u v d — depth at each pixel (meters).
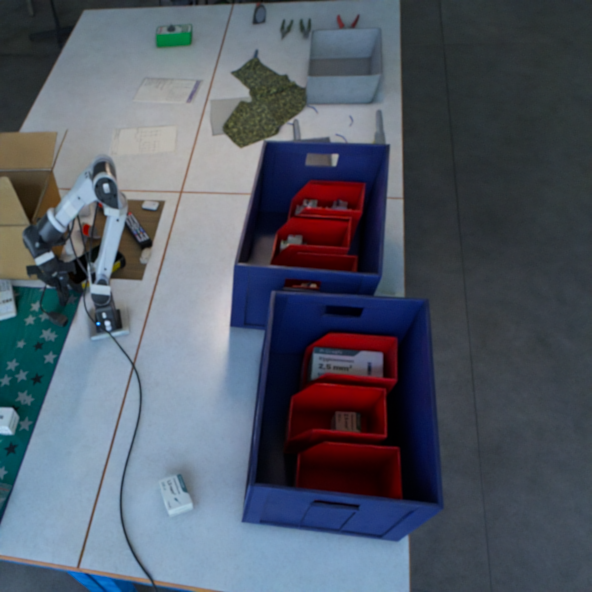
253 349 1.283
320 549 1.036
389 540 1.015
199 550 1.061
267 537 1.059
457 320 2.321
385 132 1.625
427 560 1.850
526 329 2.261
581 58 3.132
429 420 0.910
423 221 2.628
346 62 1.824
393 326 1.097
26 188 1.455
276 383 1.213
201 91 1.840
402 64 3.295
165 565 1.054
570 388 2.107
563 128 2.851
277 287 1.157
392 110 1.674
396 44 1.852
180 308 1.371
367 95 1.679
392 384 1.054
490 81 3.117
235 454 1.154
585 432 2.013
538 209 2.586
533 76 3.097
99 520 1.114
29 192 1.467
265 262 1.397
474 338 2.267
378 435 0.985
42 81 3.658
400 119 1.648
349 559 1.021
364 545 1.031
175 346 1.313
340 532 1.023
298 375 1.217
